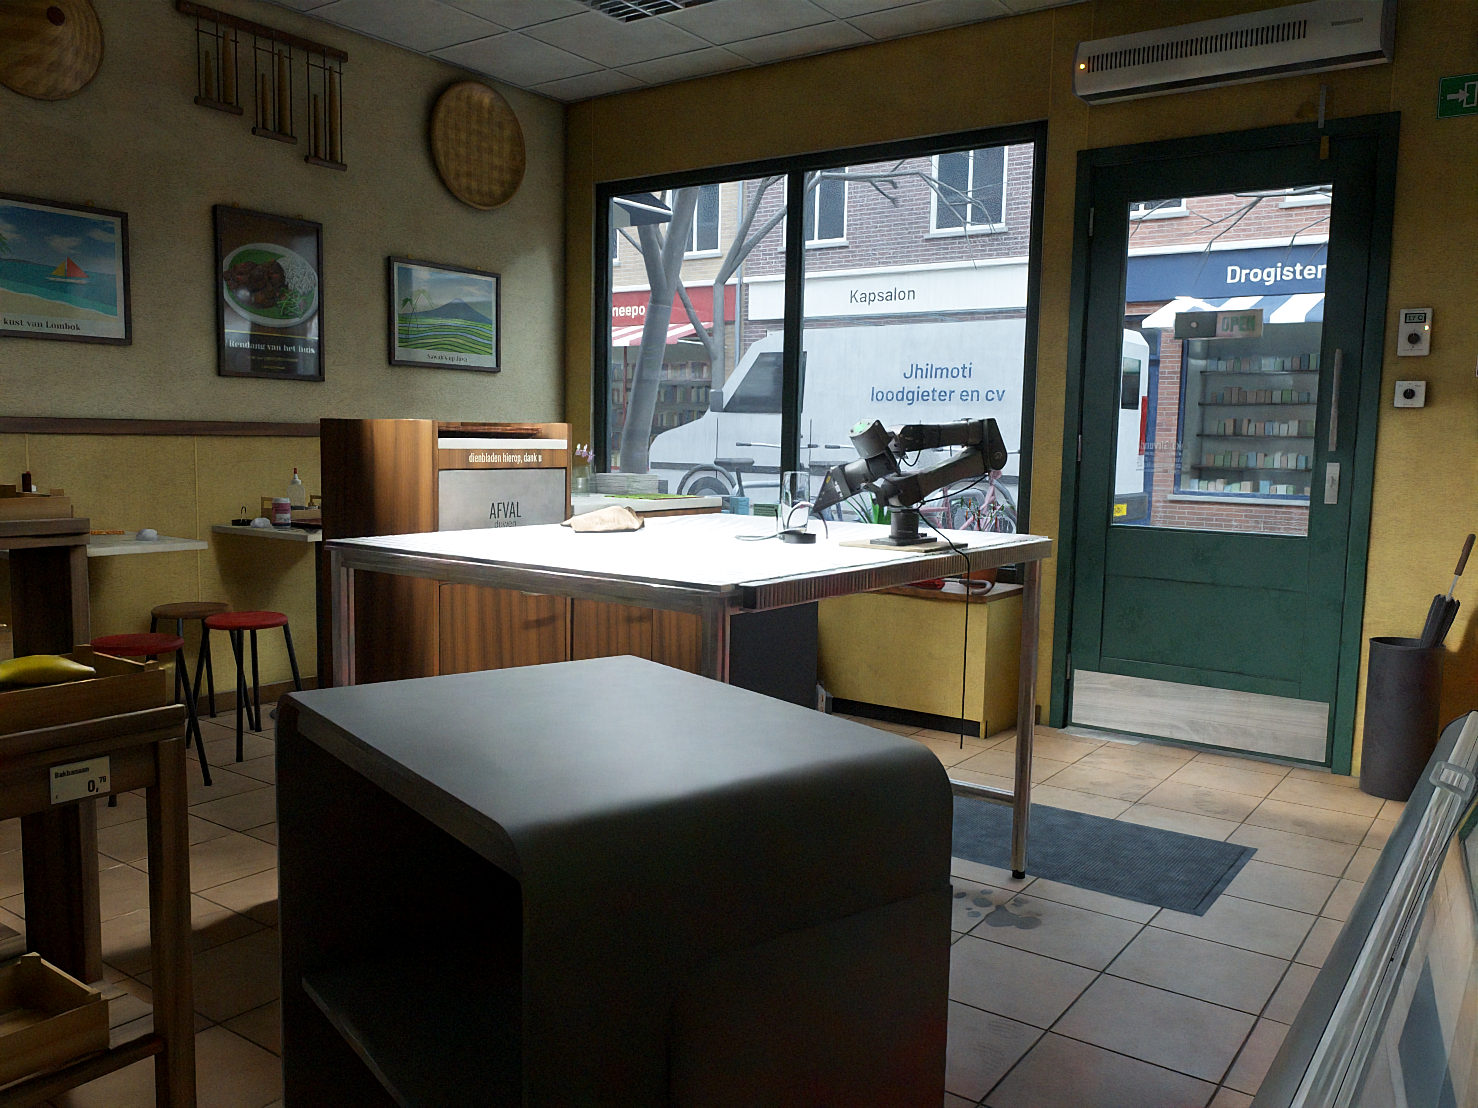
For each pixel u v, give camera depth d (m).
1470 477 3.816
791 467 5.350
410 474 2.950
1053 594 4.654
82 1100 1.978
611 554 2.324
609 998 0.757
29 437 4.018
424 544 2.447
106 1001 1.819
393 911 1.210
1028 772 3.033
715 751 0.921
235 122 4.531
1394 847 1.450
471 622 3.042
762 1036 0.834
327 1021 1.179
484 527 3.059
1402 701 3.772
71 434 4.128
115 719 1.756
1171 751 4.362
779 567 2.164
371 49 4.997
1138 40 4.136
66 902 2.063
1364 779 3.890
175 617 4.204
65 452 4.116
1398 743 3.788
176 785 1.842
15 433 3.980
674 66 5.311
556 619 3.296
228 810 3.477
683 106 5.518
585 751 0.914
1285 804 3.745
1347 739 4.071
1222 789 3.895
